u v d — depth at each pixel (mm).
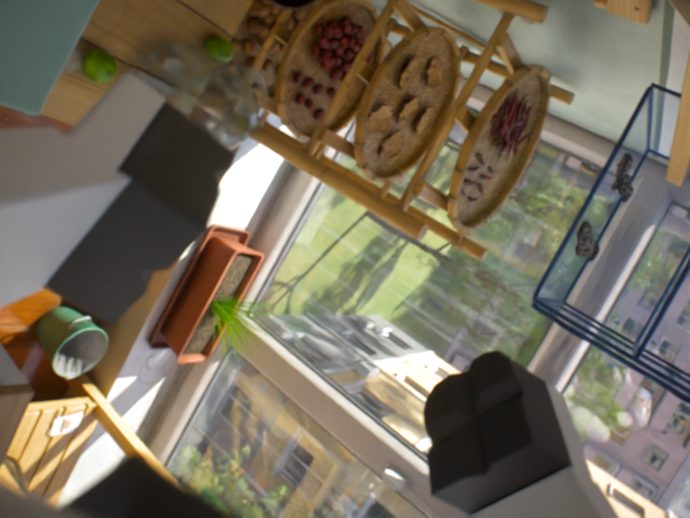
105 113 50
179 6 983
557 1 881
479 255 1234
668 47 818
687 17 654
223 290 1748
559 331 1457
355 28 1245
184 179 53
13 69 404
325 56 1213
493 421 76
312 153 1042
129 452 1533
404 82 1133
